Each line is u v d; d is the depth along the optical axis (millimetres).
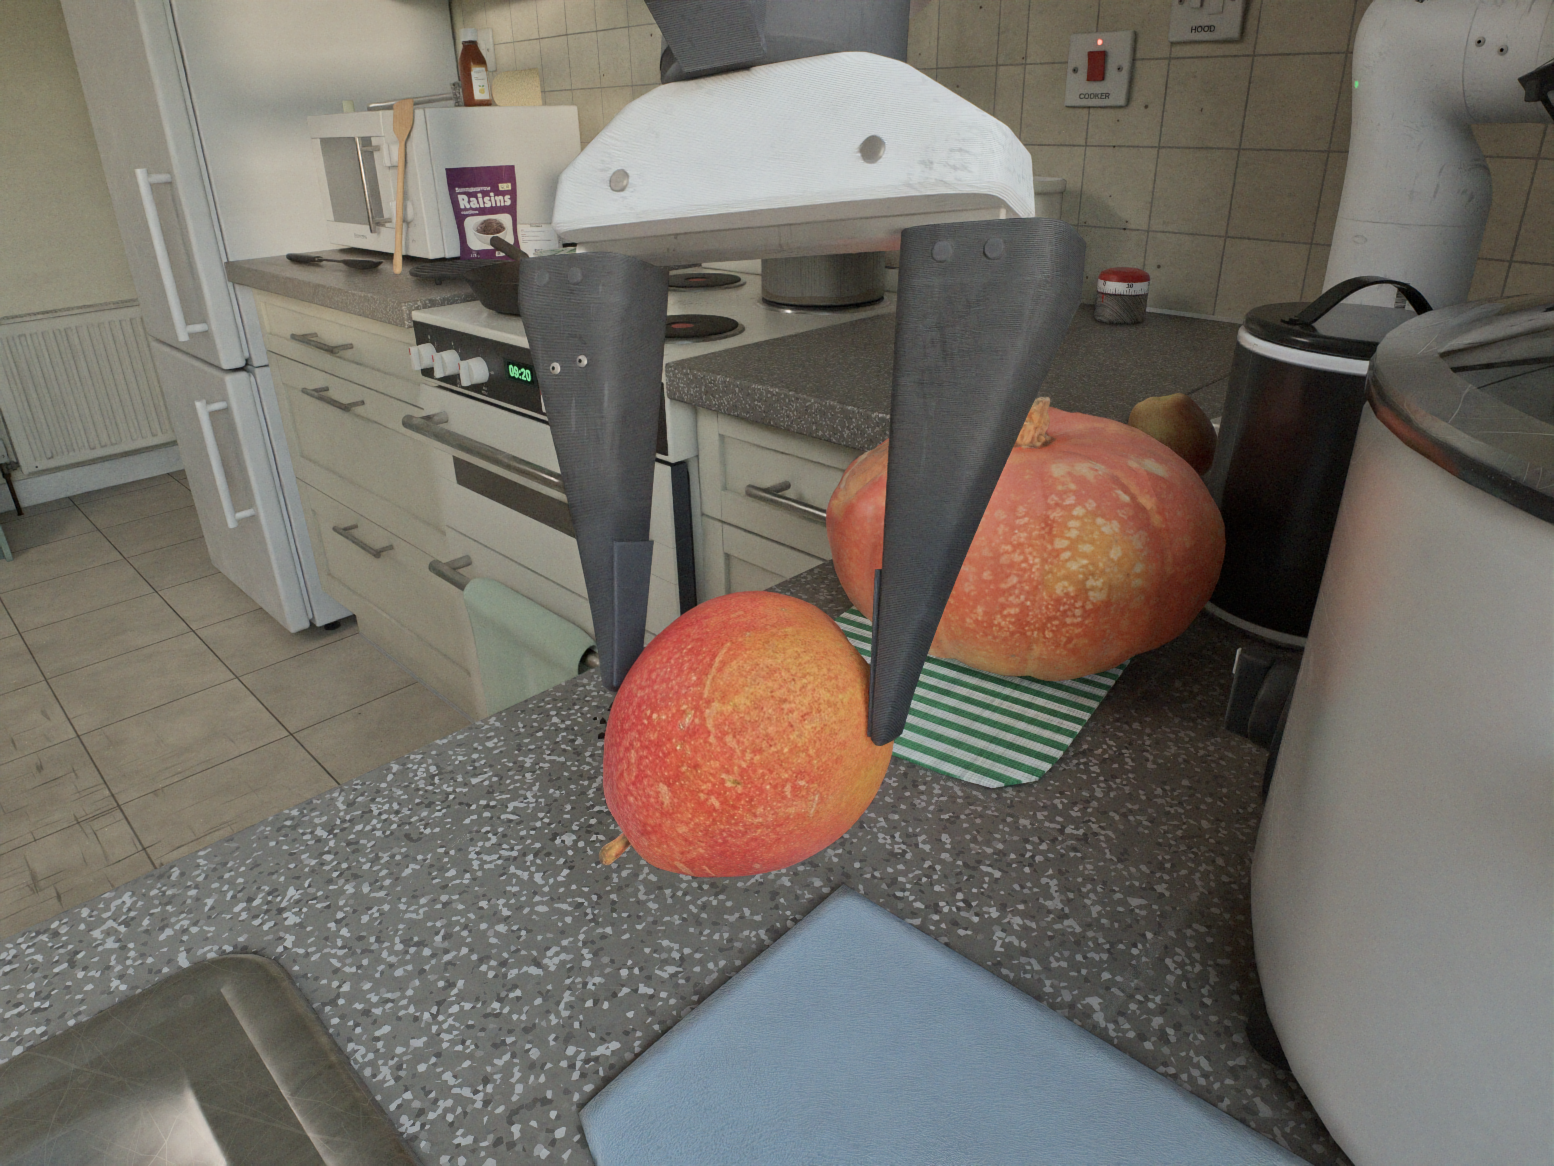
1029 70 1270
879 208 217
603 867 338
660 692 231
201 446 2367
